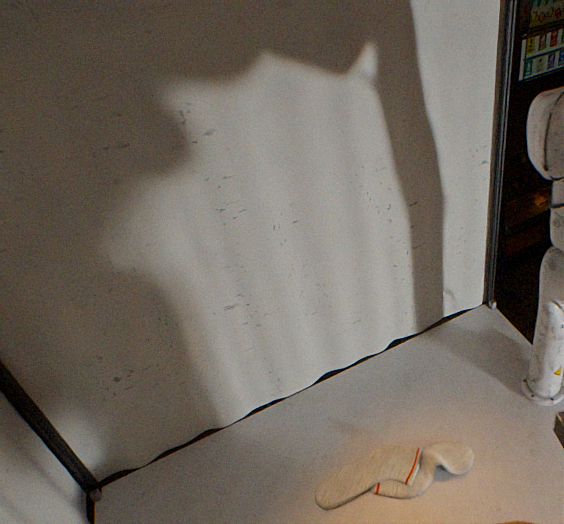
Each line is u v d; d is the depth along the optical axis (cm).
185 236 88.8
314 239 102.7
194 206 86.8
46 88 68.4
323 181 96.5
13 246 75.8
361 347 126.9
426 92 97.6
